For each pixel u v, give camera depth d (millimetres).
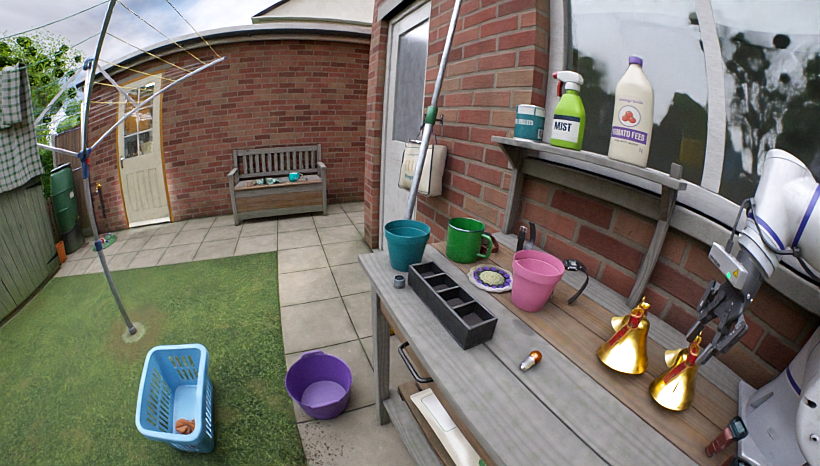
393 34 1831
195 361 923
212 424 759
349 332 1532
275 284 1895
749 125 571
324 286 1951
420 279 532
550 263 544
